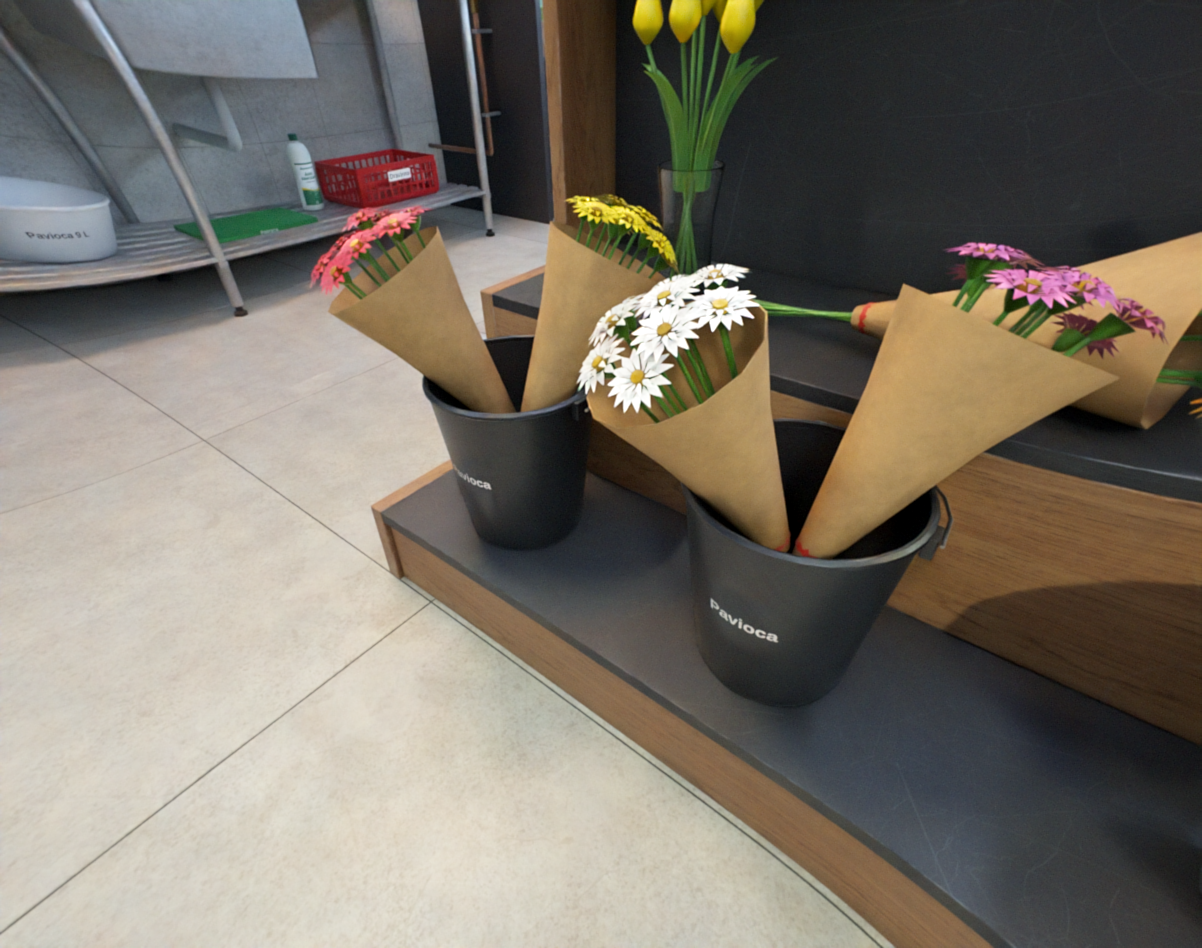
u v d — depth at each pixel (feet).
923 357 1.734
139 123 7.810
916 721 2.286
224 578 3.745
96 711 3.086
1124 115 2.529
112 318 7.141
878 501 1.949
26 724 3.084
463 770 2.728
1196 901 1.980
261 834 2.571
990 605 2.422
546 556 3.036
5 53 7.084
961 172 2.794
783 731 2.263
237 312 7.150
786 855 2.420
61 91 7.425
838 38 2.862
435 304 2.450
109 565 3.884
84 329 6.871
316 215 8.225
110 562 3.905
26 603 3.681
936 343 1.700
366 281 2.740
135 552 3.967
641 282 2.412
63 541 4.087
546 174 9.603
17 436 5.122
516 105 9.359
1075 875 1.967
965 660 2.491
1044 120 2.613
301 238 7.389
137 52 6.149
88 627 3.500
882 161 2.944
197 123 8.150
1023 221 2.751
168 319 7.135
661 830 2.504
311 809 2.629
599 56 3.436
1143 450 2.024
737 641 2.174
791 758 2.182
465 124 10.178
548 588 2.864
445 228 10.044
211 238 6.689
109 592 3.700
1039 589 2.283
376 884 2.400
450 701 3.005
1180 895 1.981
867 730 2.260
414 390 5.605
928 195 2.895
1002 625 2.433
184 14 6.299
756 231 3.468
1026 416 1.721
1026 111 2.627
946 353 1.687
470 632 3.339
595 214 2.339
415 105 10.165
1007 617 2.405
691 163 2.915
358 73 9.353
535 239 9.385
